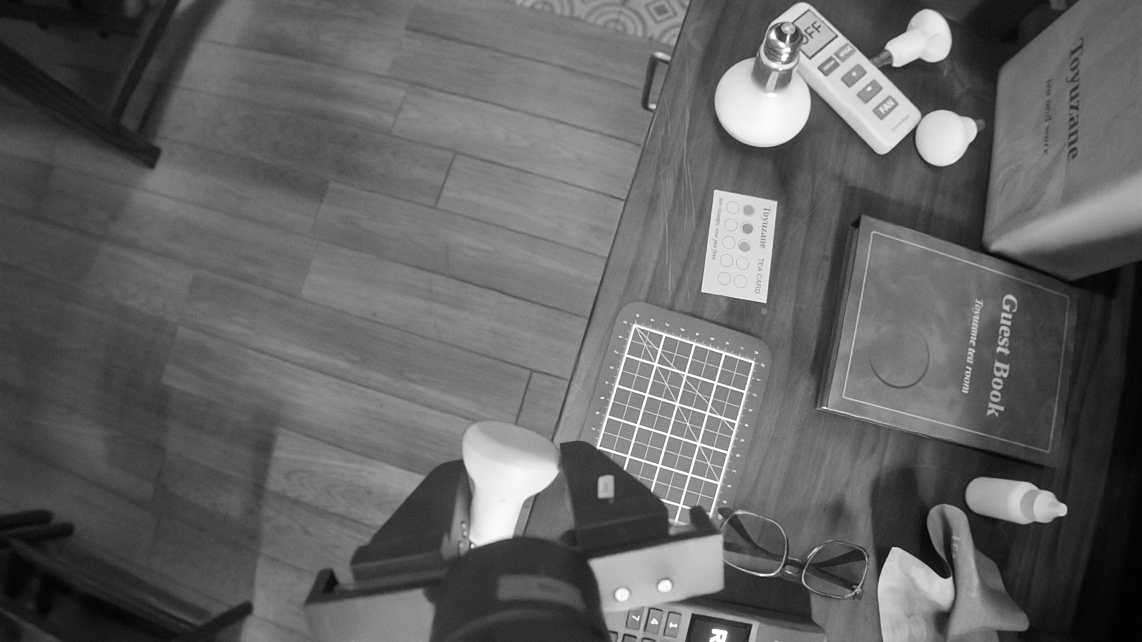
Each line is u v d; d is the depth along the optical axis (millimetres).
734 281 436
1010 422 413
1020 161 411
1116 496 434
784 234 441
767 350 430
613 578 186
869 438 430
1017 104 426
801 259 440
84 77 1245
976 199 451
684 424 423
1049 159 375
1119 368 444
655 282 434
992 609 368
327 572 186
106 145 1100
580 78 1287
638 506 198
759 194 443
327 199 1240
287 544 1172
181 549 1160
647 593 190
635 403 423
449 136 1263
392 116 1263
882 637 417
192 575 1156
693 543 186
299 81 1263
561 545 176
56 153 1225
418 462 1199
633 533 194
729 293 435
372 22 1284
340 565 1173
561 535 415
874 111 432
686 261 436
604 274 433
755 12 458
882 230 422
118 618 1138
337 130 1255
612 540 193
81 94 1241
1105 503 433
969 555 386
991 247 435
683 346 428
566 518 416
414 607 177
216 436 1185
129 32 1087
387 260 1233
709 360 427
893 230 422
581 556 180
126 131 1108
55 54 1248
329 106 1260
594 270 1248
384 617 176
